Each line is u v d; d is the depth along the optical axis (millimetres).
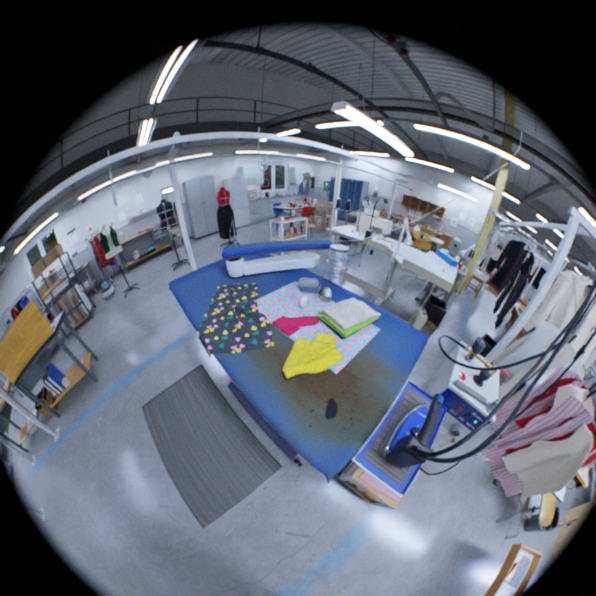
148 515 695
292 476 1110
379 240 1945
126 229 2940
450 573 413
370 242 1805
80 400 1132
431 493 967
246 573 576
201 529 753
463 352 622
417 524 816
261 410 530
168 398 1396
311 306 879
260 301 892
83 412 1058
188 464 1059
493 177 5233
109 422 1105
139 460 977
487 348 1666
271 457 1184
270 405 545
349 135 5411
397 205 4996
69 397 1092
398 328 812
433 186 3699
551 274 382
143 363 1622
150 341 1842
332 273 1035
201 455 1125
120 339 1832
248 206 4941
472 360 595
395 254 1581
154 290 2644
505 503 691
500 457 535
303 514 929
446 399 552
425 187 3904
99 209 1905
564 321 427
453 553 551
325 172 5802
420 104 964
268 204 5437
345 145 4950
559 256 290
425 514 859
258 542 763
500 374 1020
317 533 837
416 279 2850
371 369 658
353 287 2741
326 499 1006
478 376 516
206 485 982
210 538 721
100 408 1164
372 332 781
